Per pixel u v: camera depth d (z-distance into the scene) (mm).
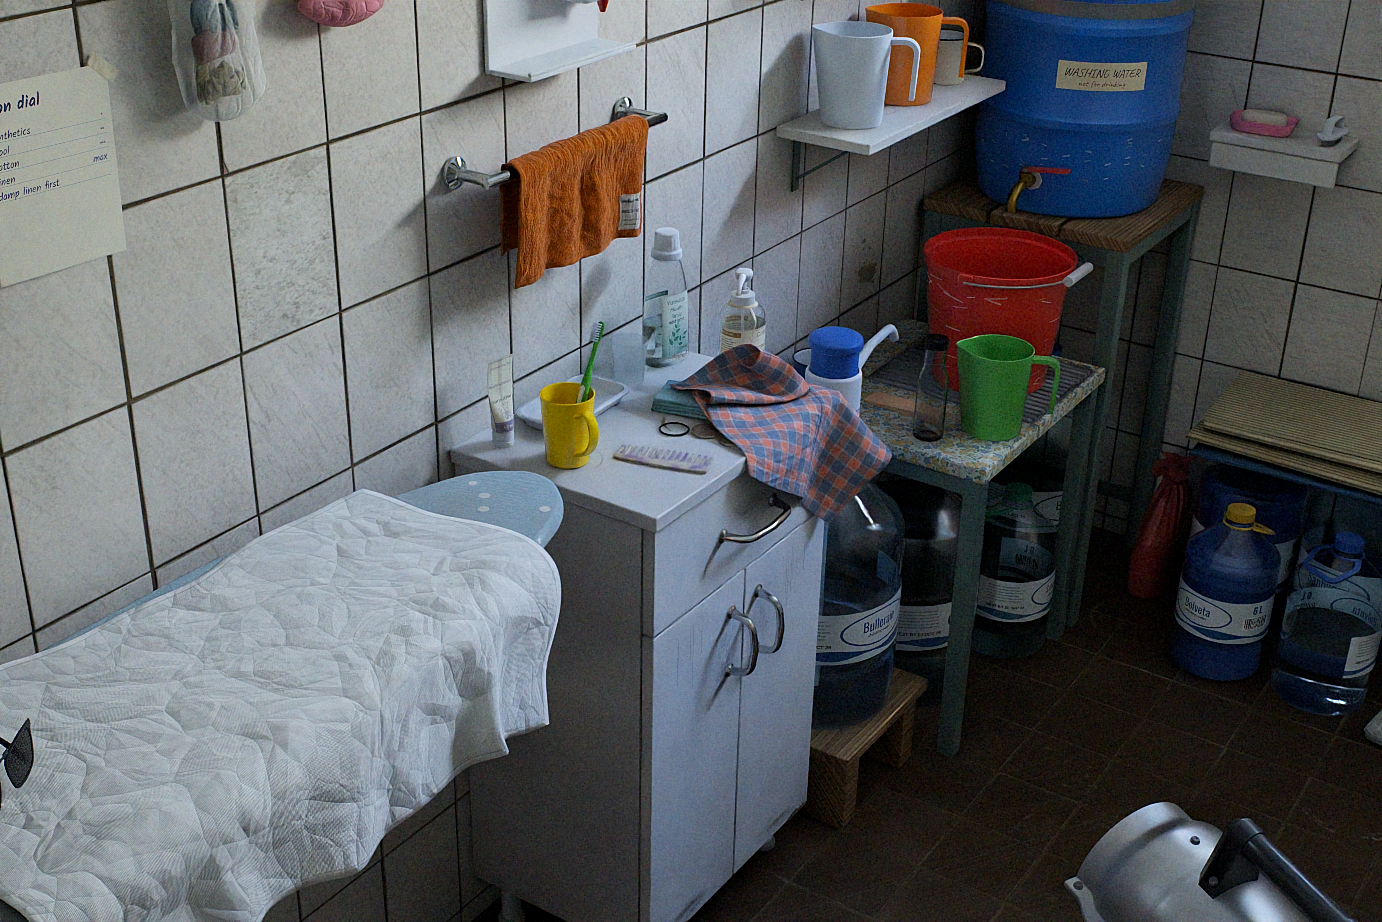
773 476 2331
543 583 1927
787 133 2785
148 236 1780
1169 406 3647
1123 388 3692
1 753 1596
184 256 1828
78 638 1769
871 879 2785
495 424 2286
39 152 1641
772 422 2380
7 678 1700
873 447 2517
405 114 2055
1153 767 3069
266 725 1633
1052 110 3112
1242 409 3311
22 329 1681
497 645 1844
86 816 1517
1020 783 3019
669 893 2474
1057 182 3168
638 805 2365
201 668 1727
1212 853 2243
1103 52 3047
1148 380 3651
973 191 3342
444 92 2103
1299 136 3229
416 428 2233
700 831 2505
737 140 2710
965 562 2904
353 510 2026
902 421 2968
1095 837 2892
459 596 1844
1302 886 2132
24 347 1688
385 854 2429
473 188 2198
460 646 1785
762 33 2687
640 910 2447
